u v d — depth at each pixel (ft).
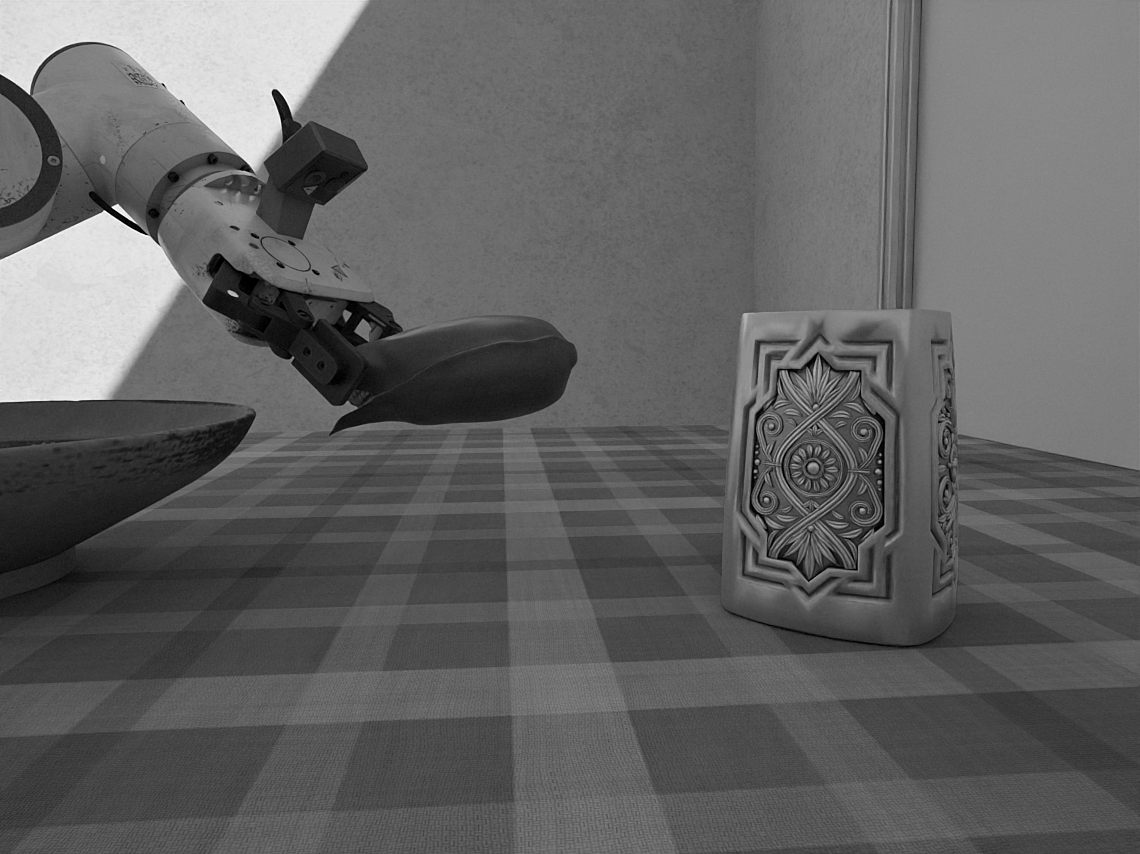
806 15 4.061
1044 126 2.158
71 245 4.485
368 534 1.301
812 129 4.023
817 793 0.546
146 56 4.427
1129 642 0.812
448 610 0.929
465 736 0.630
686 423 4.986
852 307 3.637
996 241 2.378
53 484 0.807
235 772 0.578
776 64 4.482
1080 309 2.036
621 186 4.793
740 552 0.888
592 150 4.752
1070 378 2.077
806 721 0.650
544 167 4.731
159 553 1.188
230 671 0.757
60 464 0.800
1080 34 2.021
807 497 0.831
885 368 0.788
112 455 0.844
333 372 1.329
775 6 4.475
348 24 4.528
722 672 0.749
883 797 0.540
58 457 0.795
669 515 1.427
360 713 0.670
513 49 4.642
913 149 2.818
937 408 0.800
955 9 2.567
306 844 0.494
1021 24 2.246
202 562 1.138
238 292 1.323
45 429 1.388
